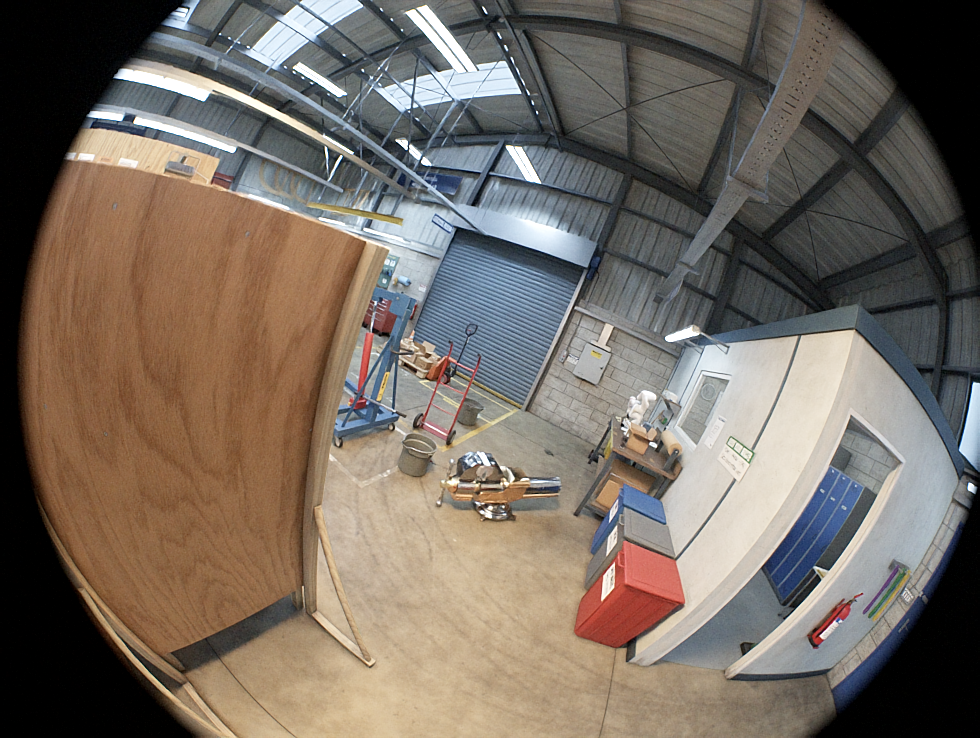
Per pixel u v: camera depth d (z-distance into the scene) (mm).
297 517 757
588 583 1875
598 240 5361
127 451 214
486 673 989
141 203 146
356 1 1721
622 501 2291
